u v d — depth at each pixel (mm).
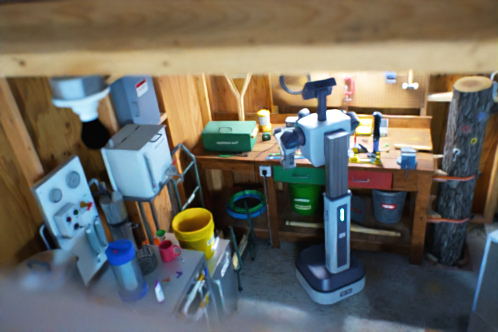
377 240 3390
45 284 137
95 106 879
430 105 3423
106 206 2297
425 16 600
